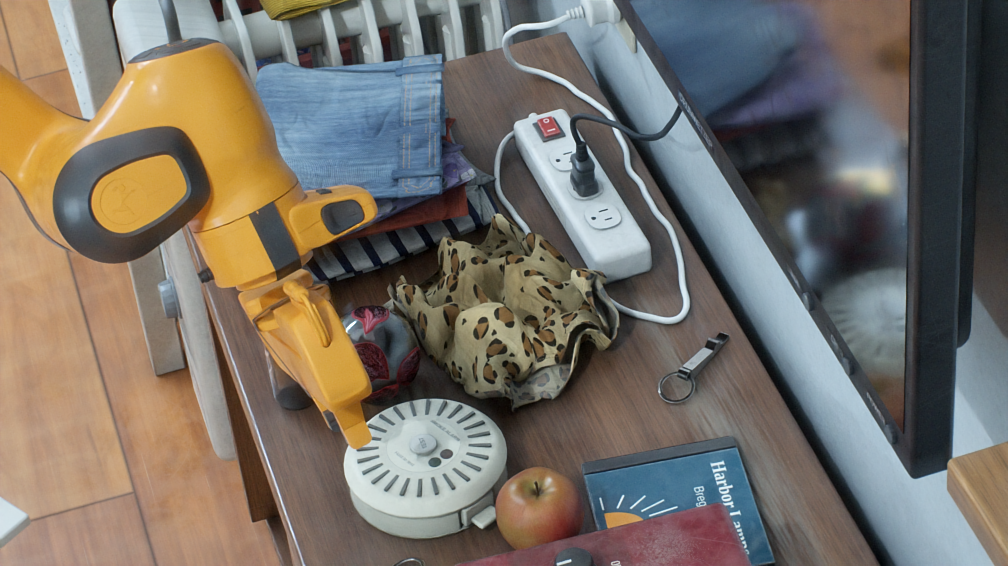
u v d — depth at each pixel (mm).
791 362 2137
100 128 1837
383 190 2254
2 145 1913
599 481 2041
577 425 2107
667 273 2242
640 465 2051
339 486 2078
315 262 2260
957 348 1560
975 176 1478
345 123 2325
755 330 2220
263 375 2188
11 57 3692
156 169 1824
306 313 1827
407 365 2109
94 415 3094
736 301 2257
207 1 2635
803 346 2090
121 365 3159
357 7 2649
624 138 2393
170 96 1840
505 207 2328
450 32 2666
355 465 2040
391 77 2370
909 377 1478
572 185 2288
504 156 2388
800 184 1586
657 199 2321
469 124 2431
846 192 1502
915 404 1485
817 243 1583
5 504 2248
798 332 2094
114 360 3167
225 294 2273
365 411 2143
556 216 2315
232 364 2203
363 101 2347
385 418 2074
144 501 2974
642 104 2401
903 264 1435
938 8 1311
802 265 1626
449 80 2487
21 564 2912
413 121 2312
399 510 2007
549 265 2190
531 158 2341
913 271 1424
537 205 2329
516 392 2134
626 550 1852
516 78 2480
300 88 2361
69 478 3014
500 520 1970
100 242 1825
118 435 3063
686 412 2108
